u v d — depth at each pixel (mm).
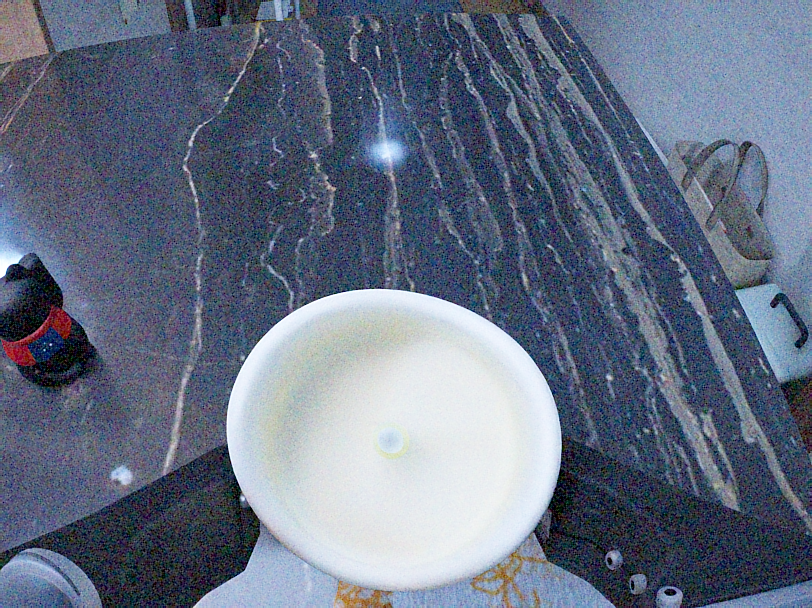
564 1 1982
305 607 246
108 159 442
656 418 306
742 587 77
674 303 356
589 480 124
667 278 369
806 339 866
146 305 350
